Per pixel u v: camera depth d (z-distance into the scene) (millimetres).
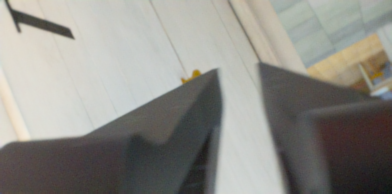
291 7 4400
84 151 74
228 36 2292
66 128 768
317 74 7821
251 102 2043
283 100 102
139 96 1070
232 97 1796
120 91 999
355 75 9538
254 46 2716
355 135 67
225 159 1370
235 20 2668
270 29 2759
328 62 7314
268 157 1851
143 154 80
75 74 871
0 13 744
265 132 2009
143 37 1269
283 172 115
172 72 1341
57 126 740
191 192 117
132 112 111
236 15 2767
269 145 1961
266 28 2766
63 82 823
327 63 7351
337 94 99
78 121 808
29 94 715
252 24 2724
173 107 110
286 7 4346
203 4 2143
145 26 1324
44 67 793
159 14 1473
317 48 6228
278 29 2745
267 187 1639
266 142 1939
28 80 729
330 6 4836
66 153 75
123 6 1248
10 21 758
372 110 69
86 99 864
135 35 1225
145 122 103
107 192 71
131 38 1191
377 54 8423
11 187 74
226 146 1435
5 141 623
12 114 651
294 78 115
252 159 1637
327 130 68
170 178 92
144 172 80
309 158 76
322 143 67
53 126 731
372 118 68
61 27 901
